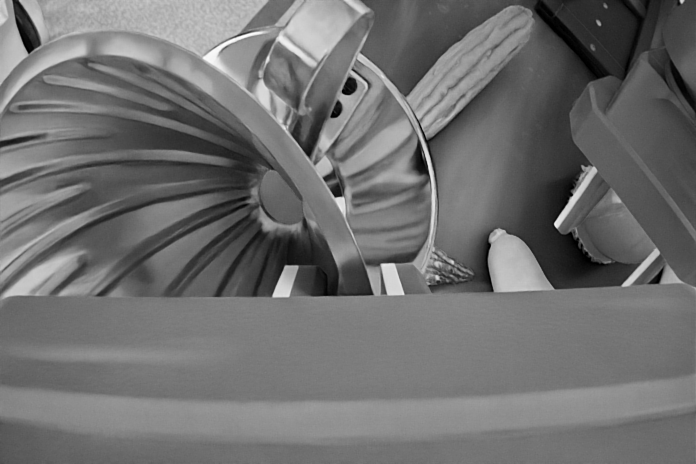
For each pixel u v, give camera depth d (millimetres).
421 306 68
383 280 122
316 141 161
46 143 137
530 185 475
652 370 51
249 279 190
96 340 61
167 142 160
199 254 188
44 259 156
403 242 189
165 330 63
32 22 555
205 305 69
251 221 199
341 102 178
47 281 157
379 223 190
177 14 1318
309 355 58
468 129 465
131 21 1277
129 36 103
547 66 511
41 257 155
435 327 63
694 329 58
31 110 123
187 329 63
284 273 127
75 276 163
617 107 286
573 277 471
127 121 144
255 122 100
